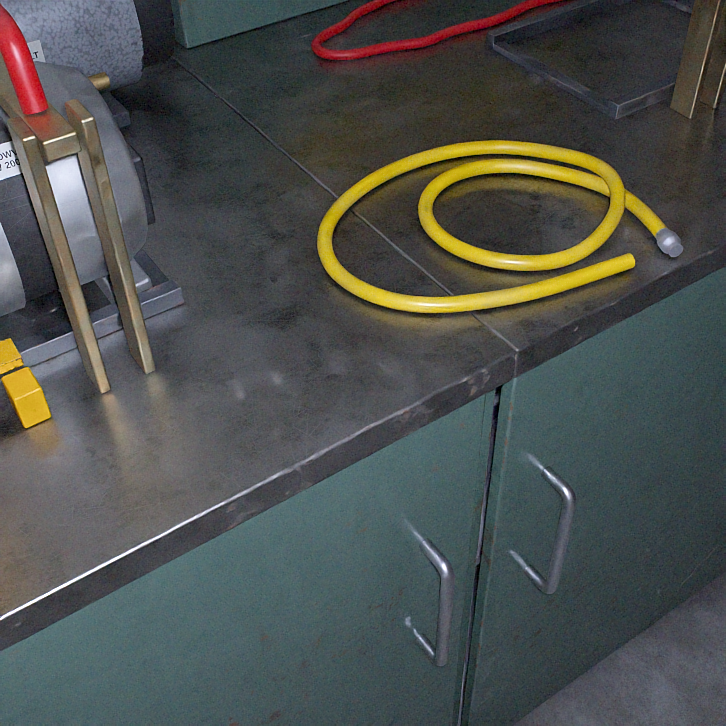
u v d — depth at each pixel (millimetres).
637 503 1049
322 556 727
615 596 1197
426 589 868
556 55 1030
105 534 582
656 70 1001
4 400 667
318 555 723
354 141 909
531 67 1001
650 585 1254
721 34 897
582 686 1412
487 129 920
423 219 795
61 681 629
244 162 885
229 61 1034
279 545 684
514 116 937
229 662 740
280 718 850
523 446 812
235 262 776
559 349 726
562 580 1055
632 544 1119
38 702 628
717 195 832
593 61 1018
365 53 1028
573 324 717
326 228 786
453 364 684
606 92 969
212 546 637
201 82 1003
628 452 951
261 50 1052
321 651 820
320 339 706
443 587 802
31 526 587
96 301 743
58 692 634
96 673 646
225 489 605
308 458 623
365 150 897
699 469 1100
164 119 946
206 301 741
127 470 618
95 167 561
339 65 1022
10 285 650
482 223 808
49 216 562
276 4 1086
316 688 857
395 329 713
